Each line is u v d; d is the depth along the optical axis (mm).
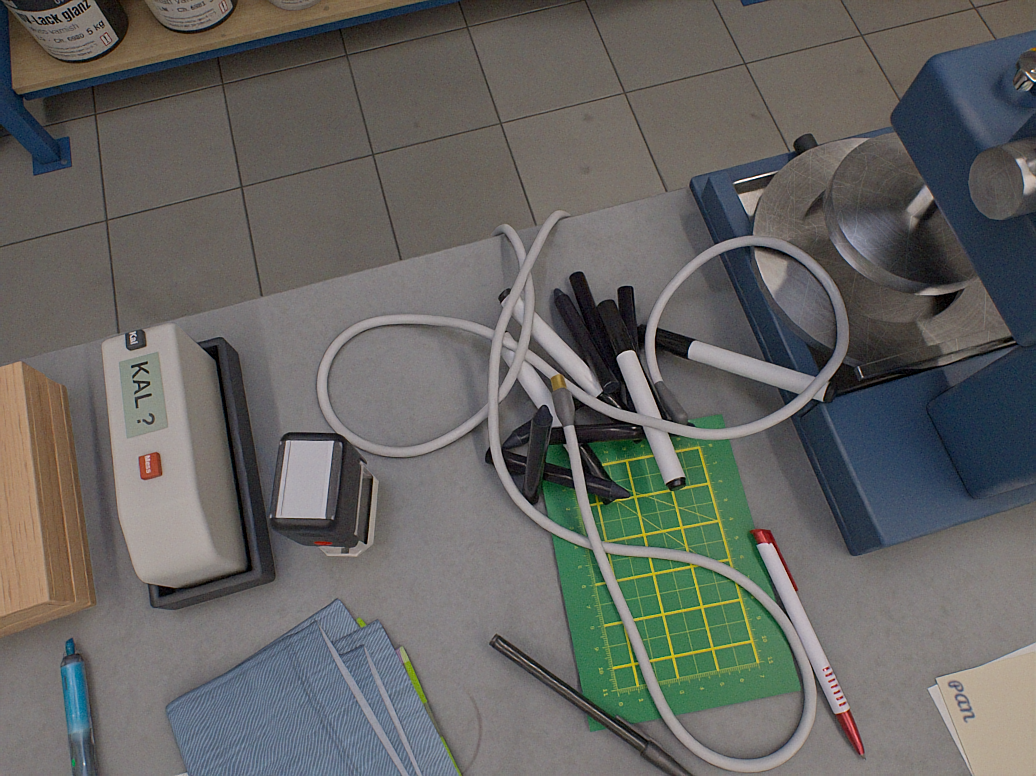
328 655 449
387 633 466
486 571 478
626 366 485
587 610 465
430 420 514
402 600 472
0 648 466
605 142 1655
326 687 440
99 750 445
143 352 445
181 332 462
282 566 481
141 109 1708
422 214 1597
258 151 1662
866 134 577
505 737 444
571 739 443
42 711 453
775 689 447
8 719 451
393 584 476
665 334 511
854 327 479
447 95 1708
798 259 492
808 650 450
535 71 1728
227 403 491
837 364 453
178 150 1666
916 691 449
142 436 427
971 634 460
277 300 548
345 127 1681
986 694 446
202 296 1537
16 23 1575
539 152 1649
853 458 449
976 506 438
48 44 1486
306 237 1582
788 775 434
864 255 441
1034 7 1774
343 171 1639
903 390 464
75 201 1623
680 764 432
